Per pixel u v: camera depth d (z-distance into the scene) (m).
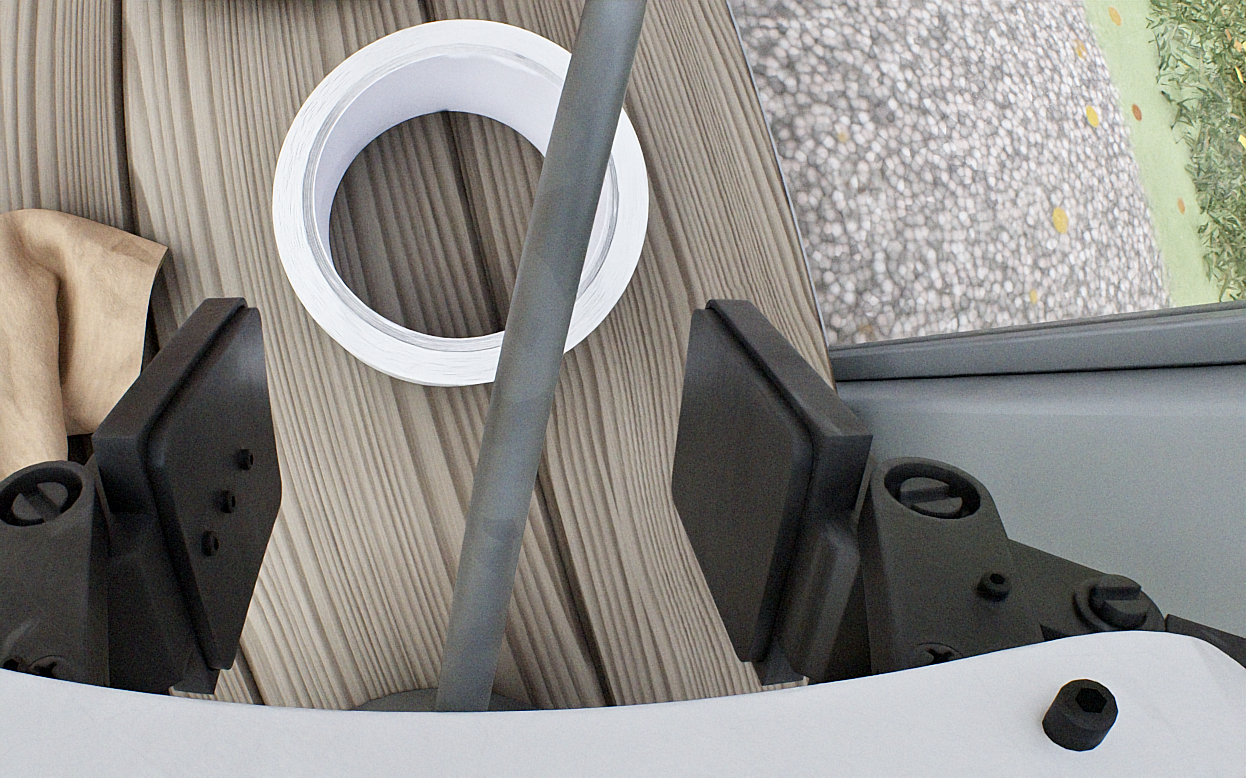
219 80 0.216
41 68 0.194
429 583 0.232
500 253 0.242
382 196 0.232
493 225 0.242
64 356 0.185
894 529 0.059
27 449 0.158
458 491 0.236
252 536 0.086
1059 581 0.061
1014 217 1.334
